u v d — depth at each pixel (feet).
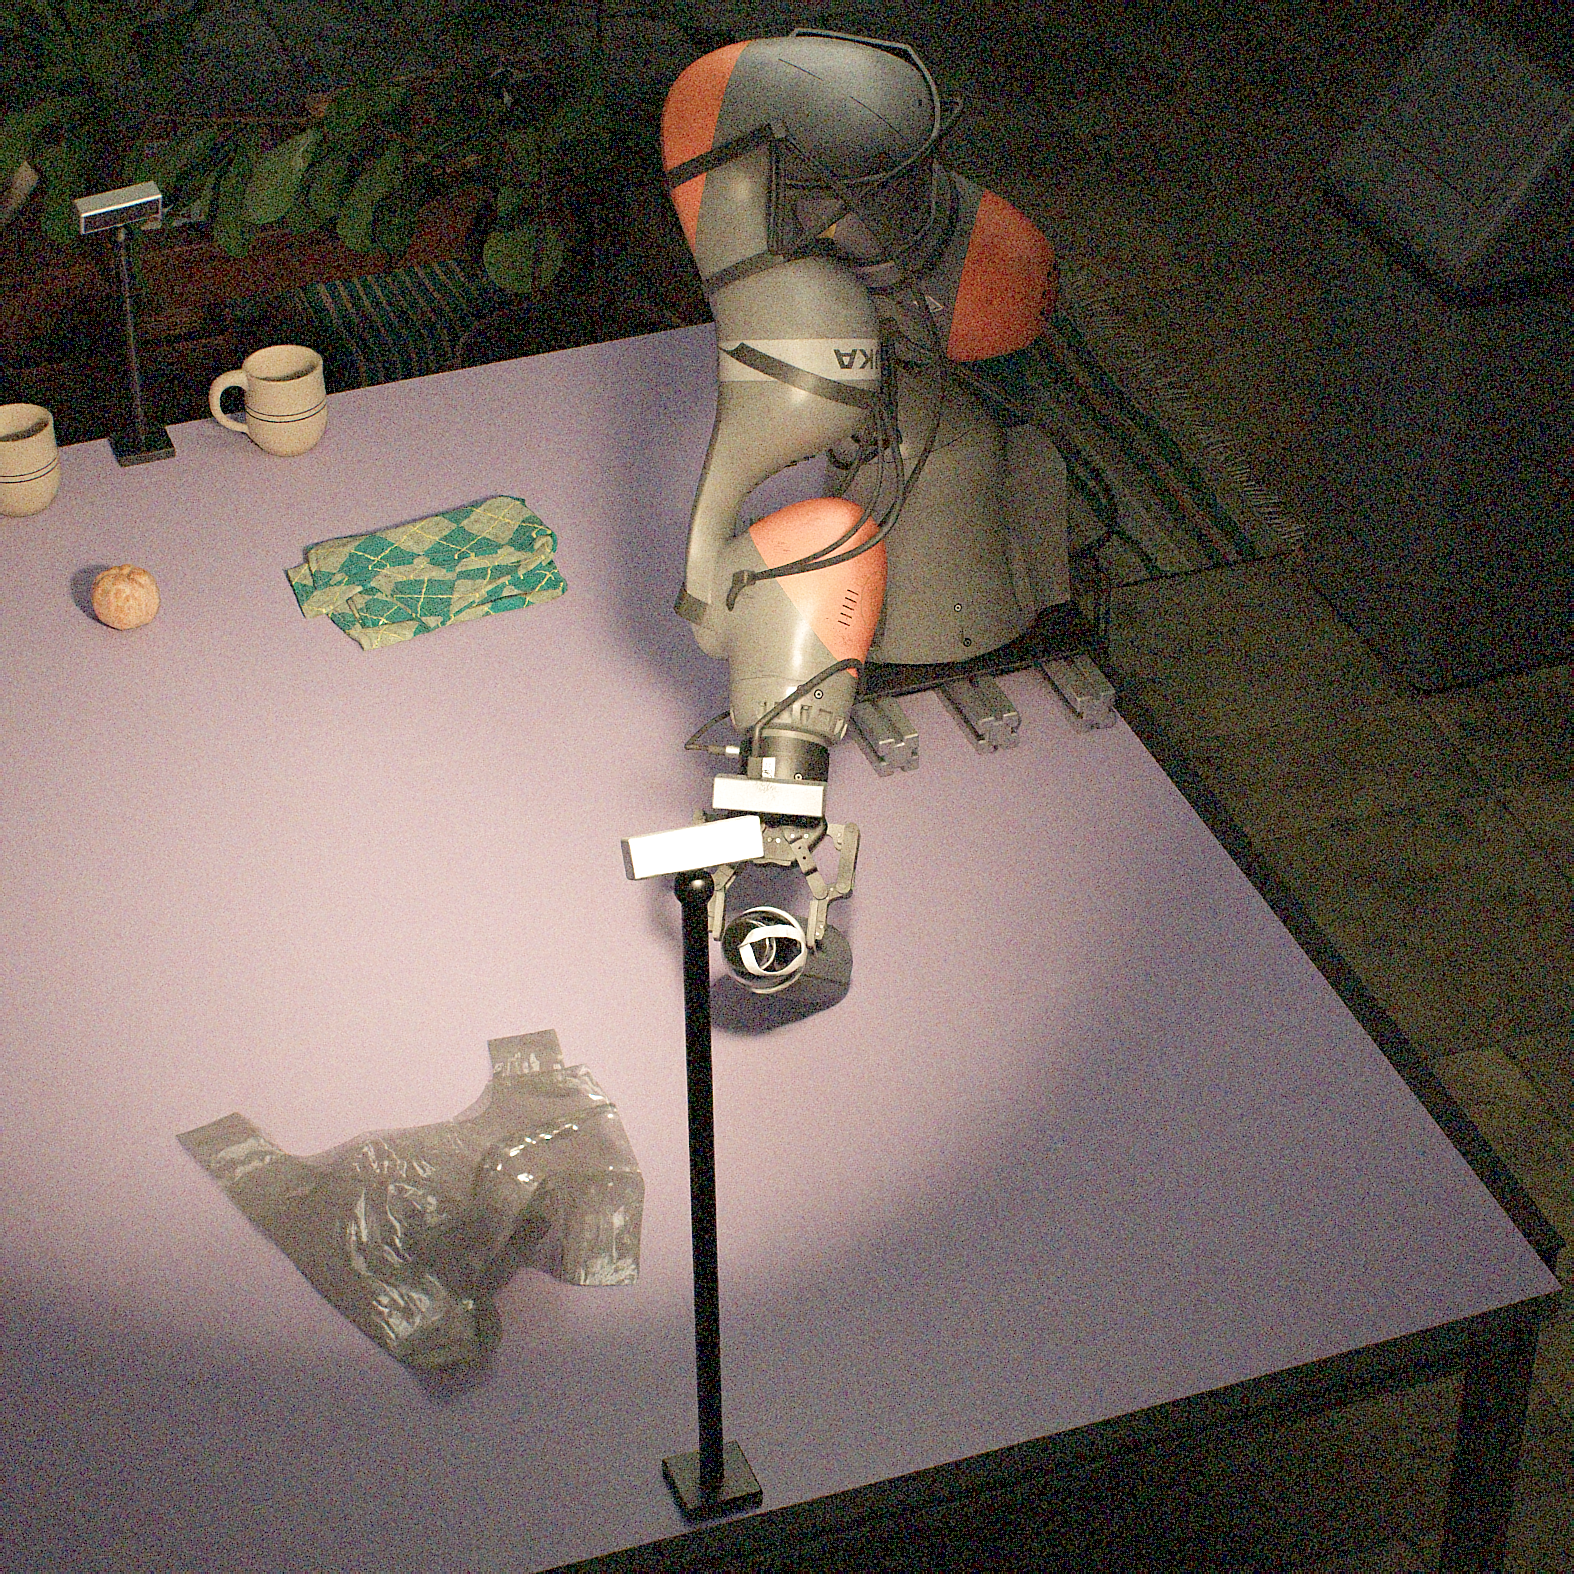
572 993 11.431
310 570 13.213
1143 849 11.976
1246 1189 10.713
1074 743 12.432
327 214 17.212
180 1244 10.559
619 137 17.604
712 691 12.682
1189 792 12.231
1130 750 12.398
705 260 10.801
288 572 13.214
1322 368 17.761
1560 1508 13.612
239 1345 10.240
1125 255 21.121
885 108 10.621
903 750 12.258
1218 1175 10.761
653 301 20.700
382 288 19.359
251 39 23.500
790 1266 10.481
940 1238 10.566
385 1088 11.089
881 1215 10.643
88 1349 10.226
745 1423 10.003
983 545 12.455
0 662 12.859
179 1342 10.249
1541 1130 15.265
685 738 12.470
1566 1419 13.979
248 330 19.541
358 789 12.260
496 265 17.611
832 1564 13.453
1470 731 17.473
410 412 14.144
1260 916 11.701
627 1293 10.400
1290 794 17.095
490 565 13.151
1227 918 11.694
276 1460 9.897
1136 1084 11.079
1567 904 16.440
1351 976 11.480
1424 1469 13.782
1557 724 17.513
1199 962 11.525
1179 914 11.712
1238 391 19.928
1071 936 11.631
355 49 23.351
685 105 10.754
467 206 18.391
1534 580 17.543
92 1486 9.818
